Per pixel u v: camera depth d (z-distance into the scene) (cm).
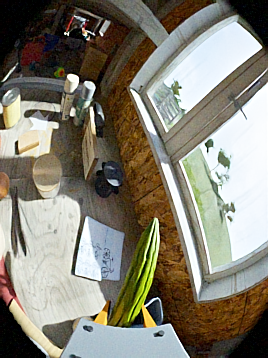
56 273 20.1
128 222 49.6
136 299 8.8
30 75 25.1
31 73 25.6
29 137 23.6
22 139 20.7
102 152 54.0
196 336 20.8
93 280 28.0
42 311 8.6
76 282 23.6
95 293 26.0
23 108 22.7
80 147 45.0
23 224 16.9
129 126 57.6
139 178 53.0
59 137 37.7
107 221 42.2
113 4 13.3
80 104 39.0
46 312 9.6
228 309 14.6
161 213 43.9
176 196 41.5
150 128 49.1
